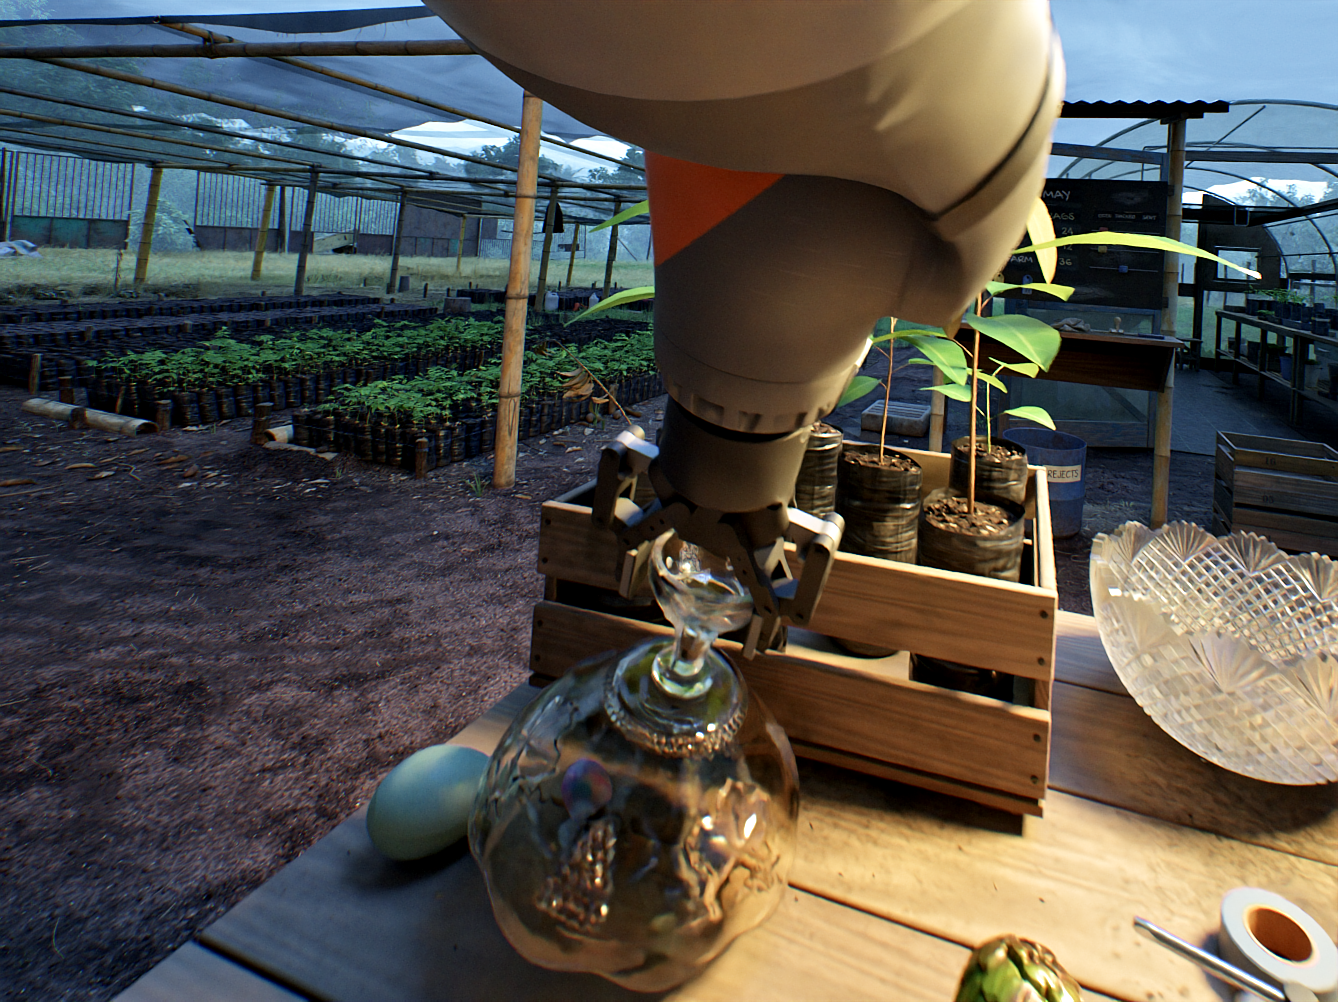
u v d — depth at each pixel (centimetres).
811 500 78.9
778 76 10.9
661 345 30.7
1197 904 45.3
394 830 42.8
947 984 39.3
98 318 668.2
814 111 12.3
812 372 29.5
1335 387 541.1
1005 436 333.8
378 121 606.6
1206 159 470.5
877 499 66.8
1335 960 39.7
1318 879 47.8
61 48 413.0
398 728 164.7
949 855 47.8
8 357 445.5
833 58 10.9
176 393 383.2
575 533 60.2
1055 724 62.2
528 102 329.5
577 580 59.9
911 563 68.4
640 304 1131.0
